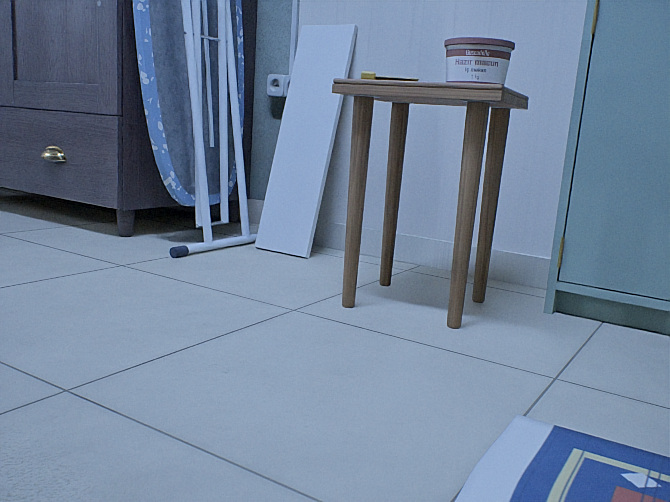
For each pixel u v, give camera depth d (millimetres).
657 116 1147
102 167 1707
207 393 818
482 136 1083
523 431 762
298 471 651
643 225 1182
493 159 1279
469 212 1108
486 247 1316
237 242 1736
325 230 1810
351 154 1182
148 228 1921
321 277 1466
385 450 706
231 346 989
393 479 649
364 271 1556
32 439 679
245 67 2025
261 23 2033
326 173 1667
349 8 1688
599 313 1272
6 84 1885
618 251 1210
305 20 1766
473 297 1347
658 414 853
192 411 766
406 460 688
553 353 1062
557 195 1465
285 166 1719
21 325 1019
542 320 1247
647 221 1177
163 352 946
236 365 915
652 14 1132
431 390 876
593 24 1177
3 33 1860
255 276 1433
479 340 1101
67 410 748
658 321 1217
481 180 1556
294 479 637
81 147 1742
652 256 1181
